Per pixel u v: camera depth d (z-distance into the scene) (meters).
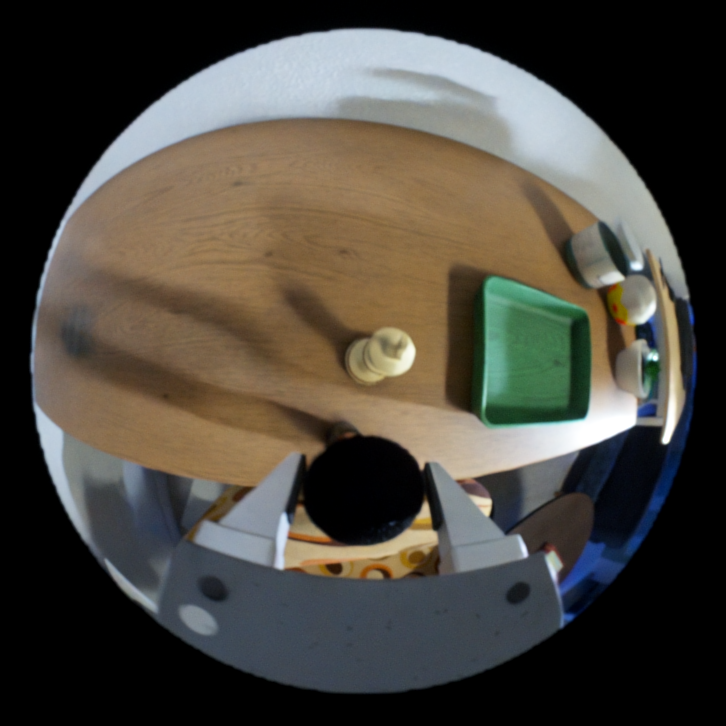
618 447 0.860
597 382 0.262
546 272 0.256
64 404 0.149
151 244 0.188
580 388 0.236
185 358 0.190
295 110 0.210
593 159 0.168
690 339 0.163
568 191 0.287
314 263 0.213
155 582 0.429
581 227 0.287
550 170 0.256
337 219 0.219
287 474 0.093
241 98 0.162
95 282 0.171
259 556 0.056
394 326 0.219
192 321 0.193
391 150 0.236
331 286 0.214
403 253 0.226
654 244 0.244
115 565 0.238
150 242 0.188
